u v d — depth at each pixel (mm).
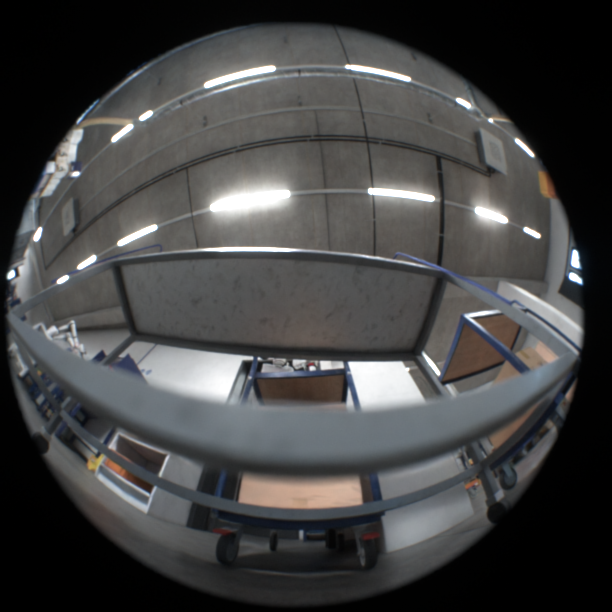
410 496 214
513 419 54
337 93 1767
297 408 67
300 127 2187
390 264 496
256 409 66
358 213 2861
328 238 3070
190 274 556
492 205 2294
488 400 58
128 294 593
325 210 2875
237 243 3170
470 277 3071
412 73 1111
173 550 153
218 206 2801
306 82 1667
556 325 1102
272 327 633
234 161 2487
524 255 2600
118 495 475
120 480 588
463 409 58
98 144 1669
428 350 4104
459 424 52
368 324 616
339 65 1355
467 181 2213
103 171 2139
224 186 2696
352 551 412
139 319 645
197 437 51
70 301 3843
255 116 2069
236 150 2269
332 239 3096
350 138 2234
